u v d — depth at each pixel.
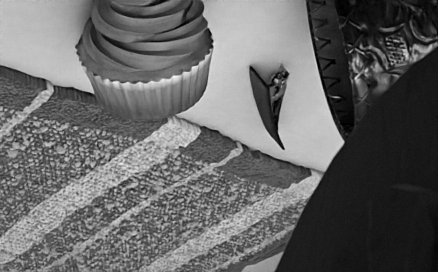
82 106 0.463
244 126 0.529
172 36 0.350
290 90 0.502
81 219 0.591
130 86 0.355
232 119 0.518
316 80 0.498
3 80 0.428
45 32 0.409
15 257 0.624
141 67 0.350
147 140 0.508
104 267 0.675
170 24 0.350
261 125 0.532
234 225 0.650
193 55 0.358
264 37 0.449
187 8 0.364
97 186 0.551
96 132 0.488
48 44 0.418
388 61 0.340
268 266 0.762
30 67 0.432
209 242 0.670
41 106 0.454
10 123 0.467
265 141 0.552
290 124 0.538
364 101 0.345
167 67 0.352
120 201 0.576
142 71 0.352
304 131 0.550
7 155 0.494
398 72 0.341
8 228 0.580
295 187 0.610
